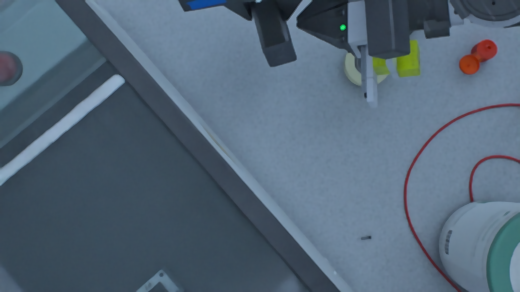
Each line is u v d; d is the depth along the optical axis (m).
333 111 0.743
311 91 0.744
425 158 0.742
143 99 0.430
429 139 0.739
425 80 0.745
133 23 0.746
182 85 0.743
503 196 0.740
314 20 0.619
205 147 0.429
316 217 0.738
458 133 0.743
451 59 0.746
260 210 0.427
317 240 0.737
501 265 0.550
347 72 0.726
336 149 0.741
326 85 0.744
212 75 0.744
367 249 0.737
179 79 0.743
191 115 0.519
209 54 0.745
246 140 0.741
